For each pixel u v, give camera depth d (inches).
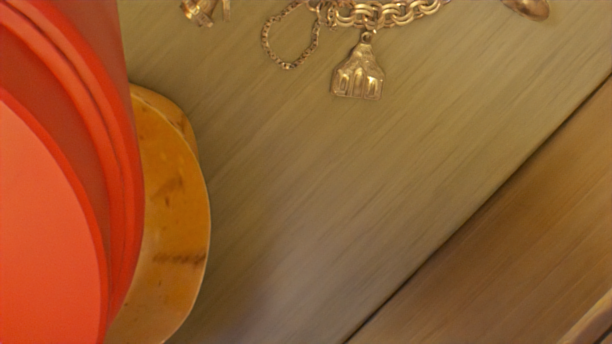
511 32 11.26
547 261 10.42
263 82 10.63
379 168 11.20
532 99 11.51
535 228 10.90
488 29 11.17
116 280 4.11
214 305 11.04
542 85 11.50
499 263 10.90
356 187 11.18
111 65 4.23
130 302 9.59
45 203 3.42
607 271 9.75
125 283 4.21
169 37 10.25
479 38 11.17
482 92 11.32
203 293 10.97
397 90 11.05
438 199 11.48
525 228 11.01
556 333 9.63
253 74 10.58
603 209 10.40
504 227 11.26
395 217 11.39
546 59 11.44
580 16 11.44
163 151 9.74
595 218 10.38
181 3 10.21
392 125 11.12
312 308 11.37
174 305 10.06
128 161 4.10
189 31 10.29
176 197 9.79
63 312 3.52
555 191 11.10
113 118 4.04
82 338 3.57
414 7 10.89
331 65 10.79
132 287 9.57
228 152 10.69
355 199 11.20
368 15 10.68
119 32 5.34
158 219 9.68
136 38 10.16
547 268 10.35
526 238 10.89
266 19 10.46
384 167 11.21
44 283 3.48
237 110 10.62
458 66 11.18
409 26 10.92
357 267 11.40
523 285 10.41
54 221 3.44
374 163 11.17
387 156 11.19
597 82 11.70
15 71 3.49
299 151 10.90
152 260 9.69
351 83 10.79
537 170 11.56
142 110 9.74
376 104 11.02
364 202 11.24
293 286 11.24
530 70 11.42
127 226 4.15
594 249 10.08
